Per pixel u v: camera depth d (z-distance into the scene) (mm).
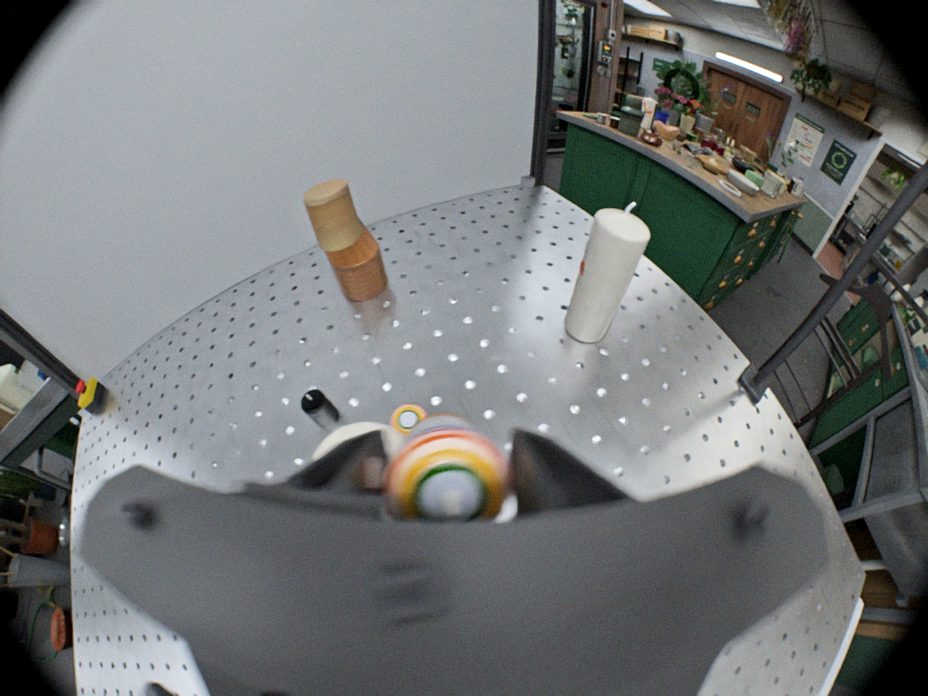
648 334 441
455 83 462
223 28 167
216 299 545
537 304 482
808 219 2051
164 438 353
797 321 1508
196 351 461
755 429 326
